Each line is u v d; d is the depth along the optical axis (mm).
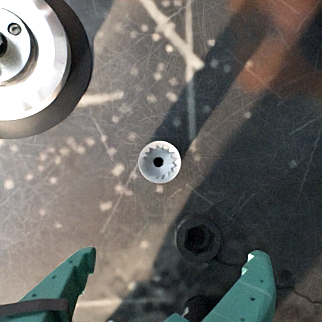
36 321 92
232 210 281
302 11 288
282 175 286
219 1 280
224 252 280
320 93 290
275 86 285
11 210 261
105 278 269
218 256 279
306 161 288
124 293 270
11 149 261
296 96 287
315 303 289
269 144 284
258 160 283
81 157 267
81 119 267
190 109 277
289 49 287
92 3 268
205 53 278
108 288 269
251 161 283
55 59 243
